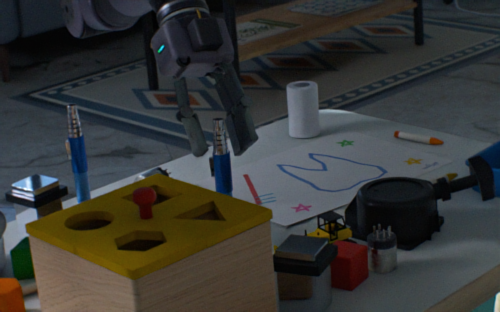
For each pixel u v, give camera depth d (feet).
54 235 3.391
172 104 11.833
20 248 4.110
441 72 12.256
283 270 3.659
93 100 12.202
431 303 3.741
